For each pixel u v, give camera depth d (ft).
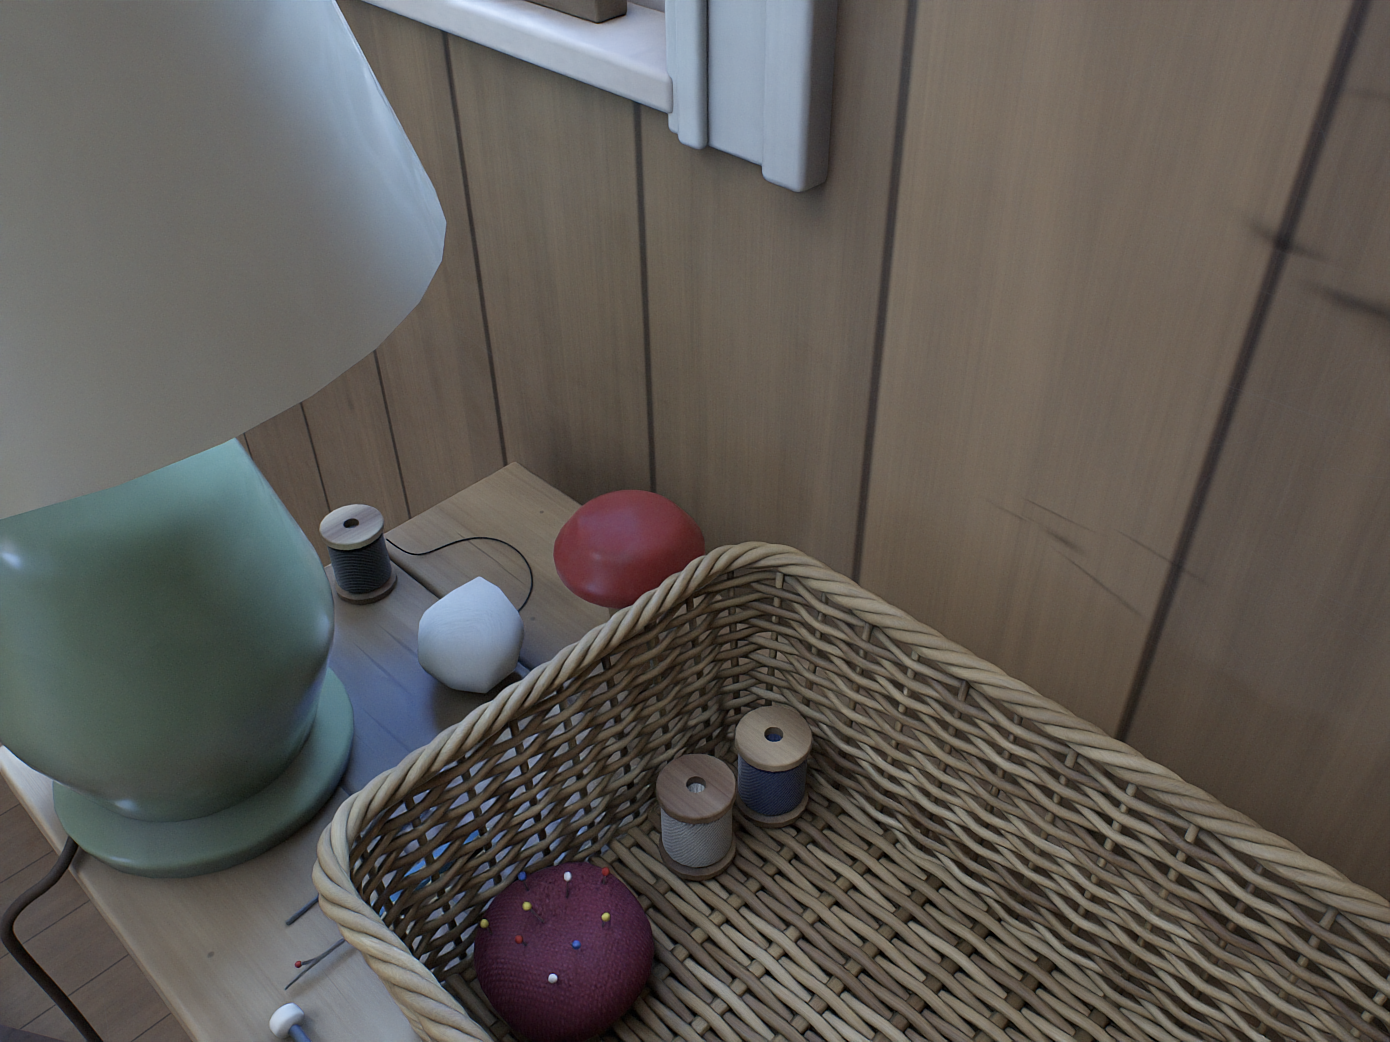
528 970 1.364
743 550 1.606
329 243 1.089
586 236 1.964
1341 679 1.351
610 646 1.493
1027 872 1.497
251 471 1.512
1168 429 1.357
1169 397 1.337
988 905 1.595
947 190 1.418
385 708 1.869
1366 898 1.196
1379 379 1.164
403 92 2.149
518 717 1.442
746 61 1.518
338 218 1.103
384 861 1.352
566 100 1.837
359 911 1.197
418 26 2.021
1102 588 1.536
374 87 1.233
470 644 1.793
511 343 2.293
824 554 1.913
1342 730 1.381
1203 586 1.424
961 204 1.413
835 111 1.480
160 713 1.428
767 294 1.722
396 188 1.205
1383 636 1.289
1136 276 1.296
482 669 1.793
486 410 2.492
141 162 0.942
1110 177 1.263
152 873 1.624
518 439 2.453
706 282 1.805
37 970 1.712
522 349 2.275
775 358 1.775
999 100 1.313
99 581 1.343
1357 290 1.139
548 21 1.795
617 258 1.933
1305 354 1.204
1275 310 1.205
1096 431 1.428
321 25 1.125
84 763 1.444
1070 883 1.467
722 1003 1.473
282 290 1.047
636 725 1.603
